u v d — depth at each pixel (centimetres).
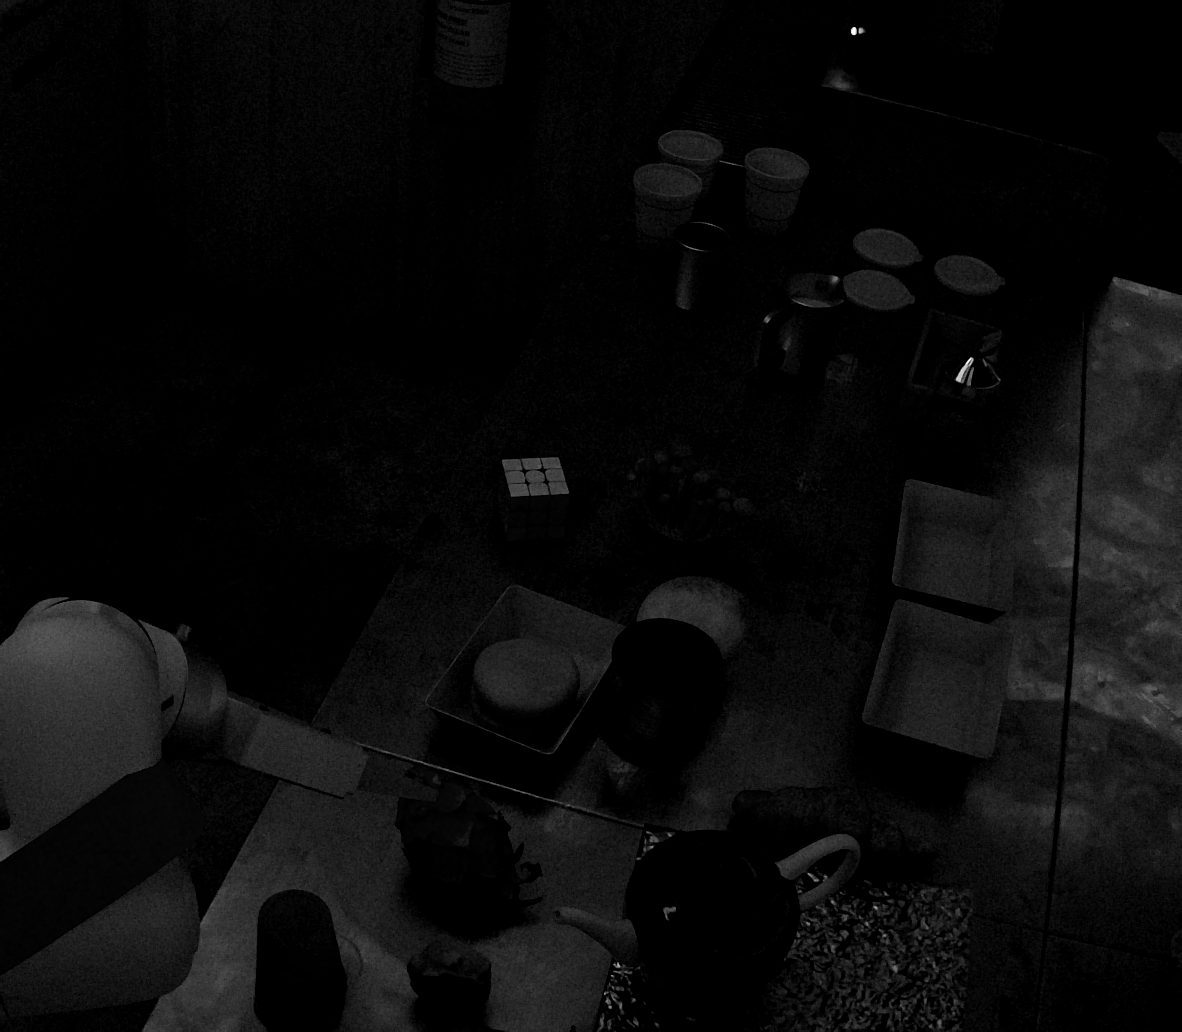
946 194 200.9
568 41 276.7
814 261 194.5
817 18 253.5
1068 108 200.7
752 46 240.4
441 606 141.5
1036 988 115.1
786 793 123.8
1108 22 233.2
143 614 264.3
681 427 165.3
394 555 282.2
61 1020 202.4
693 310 182.5
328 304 327.9
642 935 106.0
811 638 142.9
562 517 148.0
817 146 202.1
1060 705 139.1
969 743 134.0
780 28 247.5
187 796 63.2
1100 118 199.7
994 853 125.3
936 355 179.9
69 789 59.3
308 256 321.7
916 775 131.2
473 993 108.0
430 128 295.5
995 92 197.0
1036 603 149.5
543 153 292.3
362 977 111.0
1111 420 174.9
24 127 271.5
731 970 104.2
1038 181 195.9
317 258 321.4
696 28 268.5
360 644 136.8
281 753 88.6
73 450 295.6
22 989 58.8
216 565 275.5
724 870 105.8
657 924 105.3
